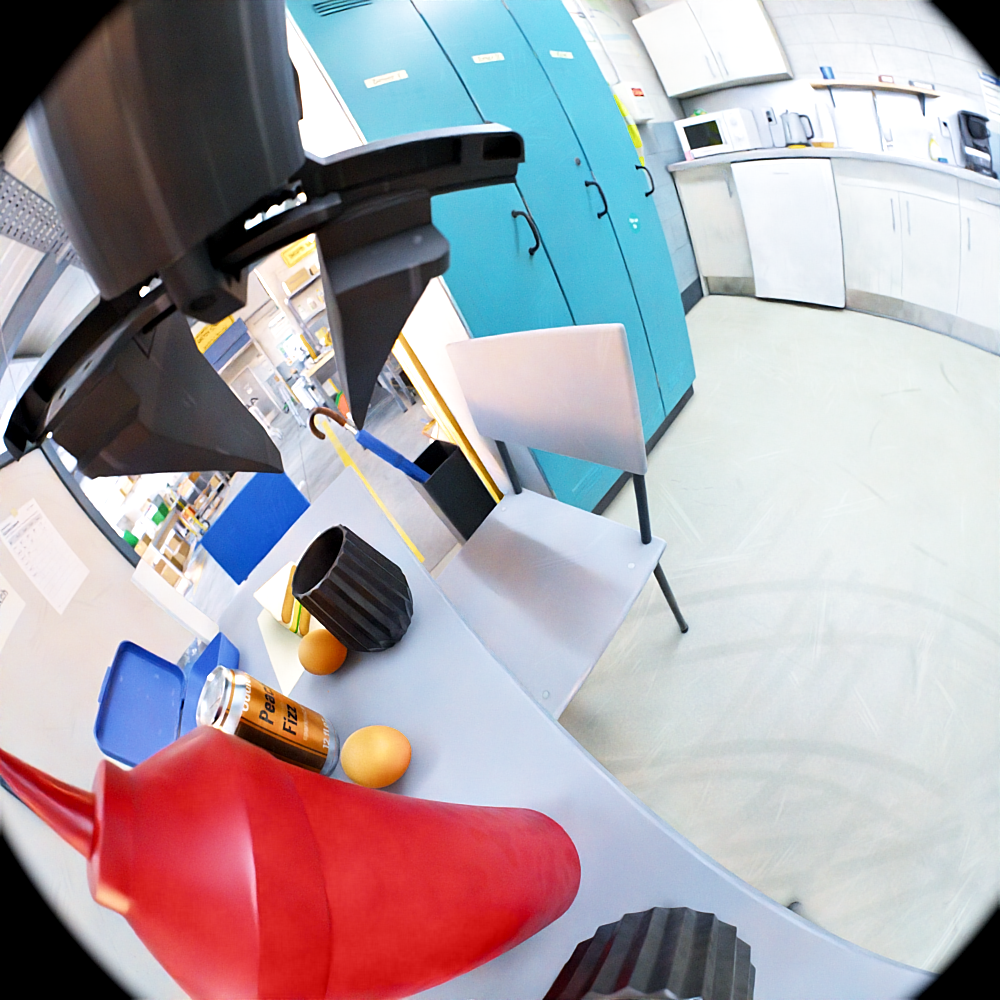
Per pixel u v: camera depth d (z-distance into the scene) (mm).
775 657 687
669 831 126
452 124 526
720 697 700
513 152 74
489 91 528
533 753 188
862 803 334
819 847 331
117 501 5093
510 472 787
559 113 648
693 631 848
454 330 781
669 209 1647
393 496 2075
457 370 658
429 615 305
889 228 788
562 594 592
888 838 229
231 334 6368
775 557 851
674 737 691
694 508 1100
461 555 769
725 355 1555
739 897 81
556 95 623
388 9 289
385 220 65
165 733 266
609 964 50
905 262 819
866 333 1158
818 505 863
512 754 193
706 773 596
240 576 894
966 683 290
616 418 446
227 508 835
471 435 1255
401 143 56
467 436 1302
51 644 201
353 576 251
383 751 190
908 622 504
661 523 1126
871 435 873
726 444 1203
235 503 845
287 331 7531
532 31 483
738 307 1813
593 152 754
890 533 664
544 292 820
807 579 758
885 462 787
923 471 672
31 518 240
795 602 741
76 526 425
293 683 317
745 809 492
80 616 330
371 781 180
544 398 527
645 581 543
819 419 1044
